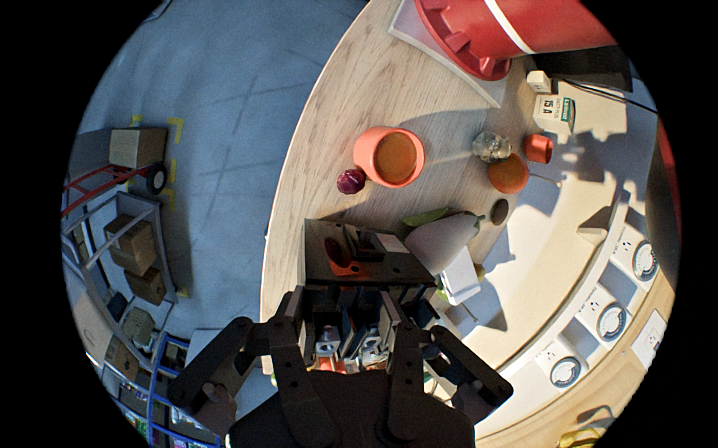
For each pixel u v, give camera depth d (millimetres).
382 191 234
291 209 205
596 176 171
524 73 197
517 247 349
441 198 272
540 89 202
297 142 172
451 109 205
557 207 267
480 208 318
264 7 353
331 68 142
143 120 355
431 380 436
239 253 1066
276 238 214
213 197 841
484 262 424
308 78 734
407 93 180
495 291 374
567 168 241
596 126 144
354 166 206
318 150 184
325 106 162
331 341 115
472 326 398
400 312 109
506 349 292
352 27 118
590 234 158
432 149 227
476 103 210
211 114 619
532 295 285
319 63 704
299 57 647
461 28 109
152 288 594
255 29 438
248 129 758
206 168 748
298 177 190
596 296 120
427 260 218
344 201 223
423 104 192
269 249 218
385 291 127
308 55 657
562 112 183
